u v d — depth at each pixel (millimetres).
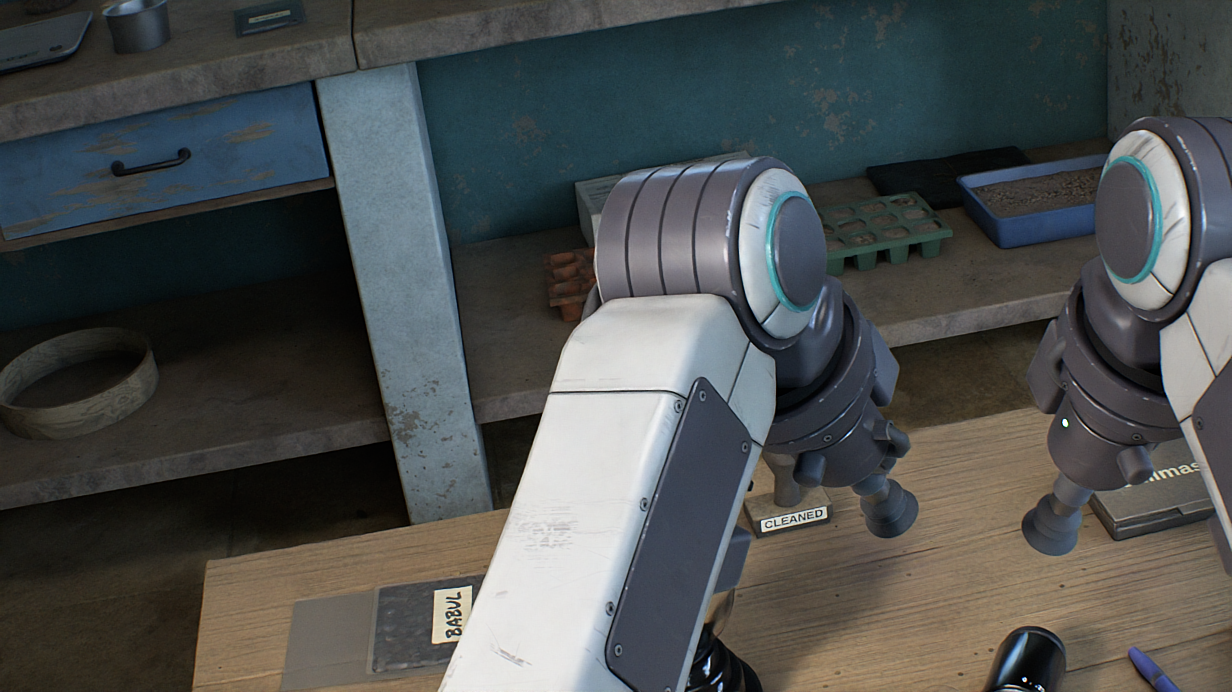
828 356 567
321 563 1047
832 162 2720
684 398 493
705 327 503
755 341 531
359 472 2608
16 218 1949
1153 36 2486
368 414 2204
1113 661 858
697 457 497
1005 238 2396
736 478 517
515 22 1890
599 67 2579
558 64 2566
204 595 1029
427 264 2074
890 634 909
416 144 1995
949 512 1009
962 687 859
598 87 2595
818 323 564
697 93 2625
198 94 1869
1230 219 463
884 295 2326
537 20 1893
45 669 2216
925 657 887
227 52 1876
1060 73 2704
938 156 2744
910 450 1080
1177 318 488
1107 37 2675
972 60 2669
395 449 2195
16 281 2589
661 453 482
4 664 2236
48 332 2594
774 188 530
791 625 929
